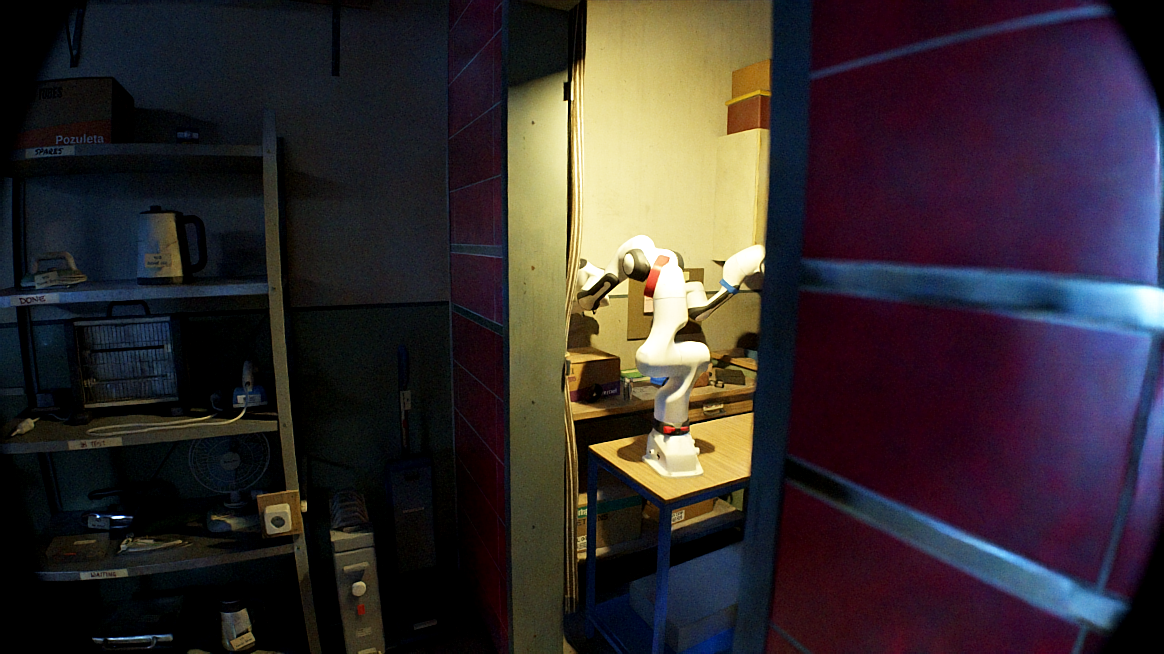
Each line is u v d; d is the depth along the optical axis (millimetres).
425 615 1962
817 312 587
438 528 2277
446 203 2105
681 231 2666
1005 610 410
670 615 1755
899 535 508
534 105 1461
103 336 1437
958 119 434
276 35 1733
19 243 1424
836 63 540
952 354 455
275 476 1937
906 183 484
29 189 1423
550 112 1486
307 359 1941
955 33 426
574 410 1989
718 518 2475
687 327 2750
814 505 603
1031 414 396
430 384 2176
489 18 1553
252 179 1771
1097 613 338
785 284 618
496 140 1543
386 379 2090
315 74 1815
